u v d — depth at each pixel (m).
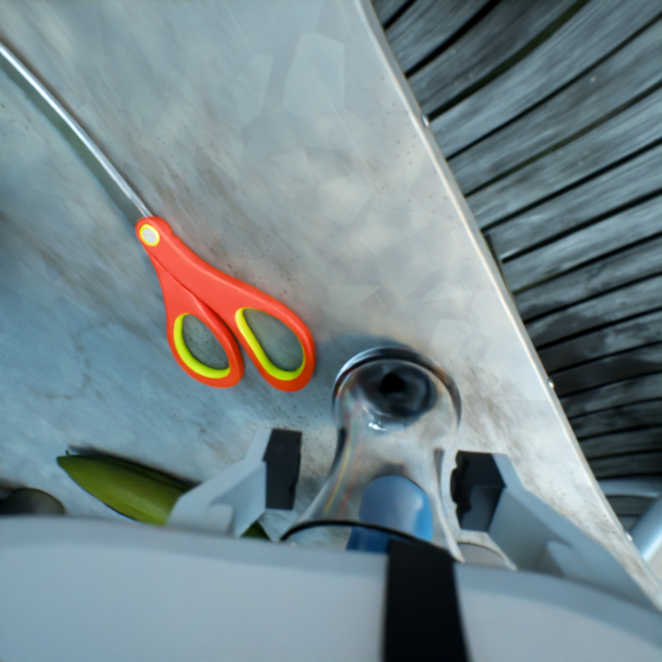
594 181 0.851
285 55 0.123
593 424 1.205
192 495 0.092
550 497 0.204
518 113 0.817
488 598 0.067
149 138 0.148
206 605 0.062
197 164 0.149
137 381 0.233
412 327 0.167
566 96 0.786
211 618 0.060
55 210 0.177
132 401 0.245
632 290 0.959
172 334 0.192
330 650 0.058
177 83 0.134
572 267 0.976
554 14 0.738
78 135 0.148
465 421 0.189
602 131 0.805
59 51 0.140
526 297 1.033
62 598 0.063
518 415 0.179
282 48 0.122
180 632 0.059
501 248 0.978
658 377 1.069
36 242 0.190
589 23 0.738
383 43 0.124
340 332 0.177
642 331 1.009
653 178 0.831
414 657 0.054
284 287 0.171
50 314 0.218
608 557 0.086
